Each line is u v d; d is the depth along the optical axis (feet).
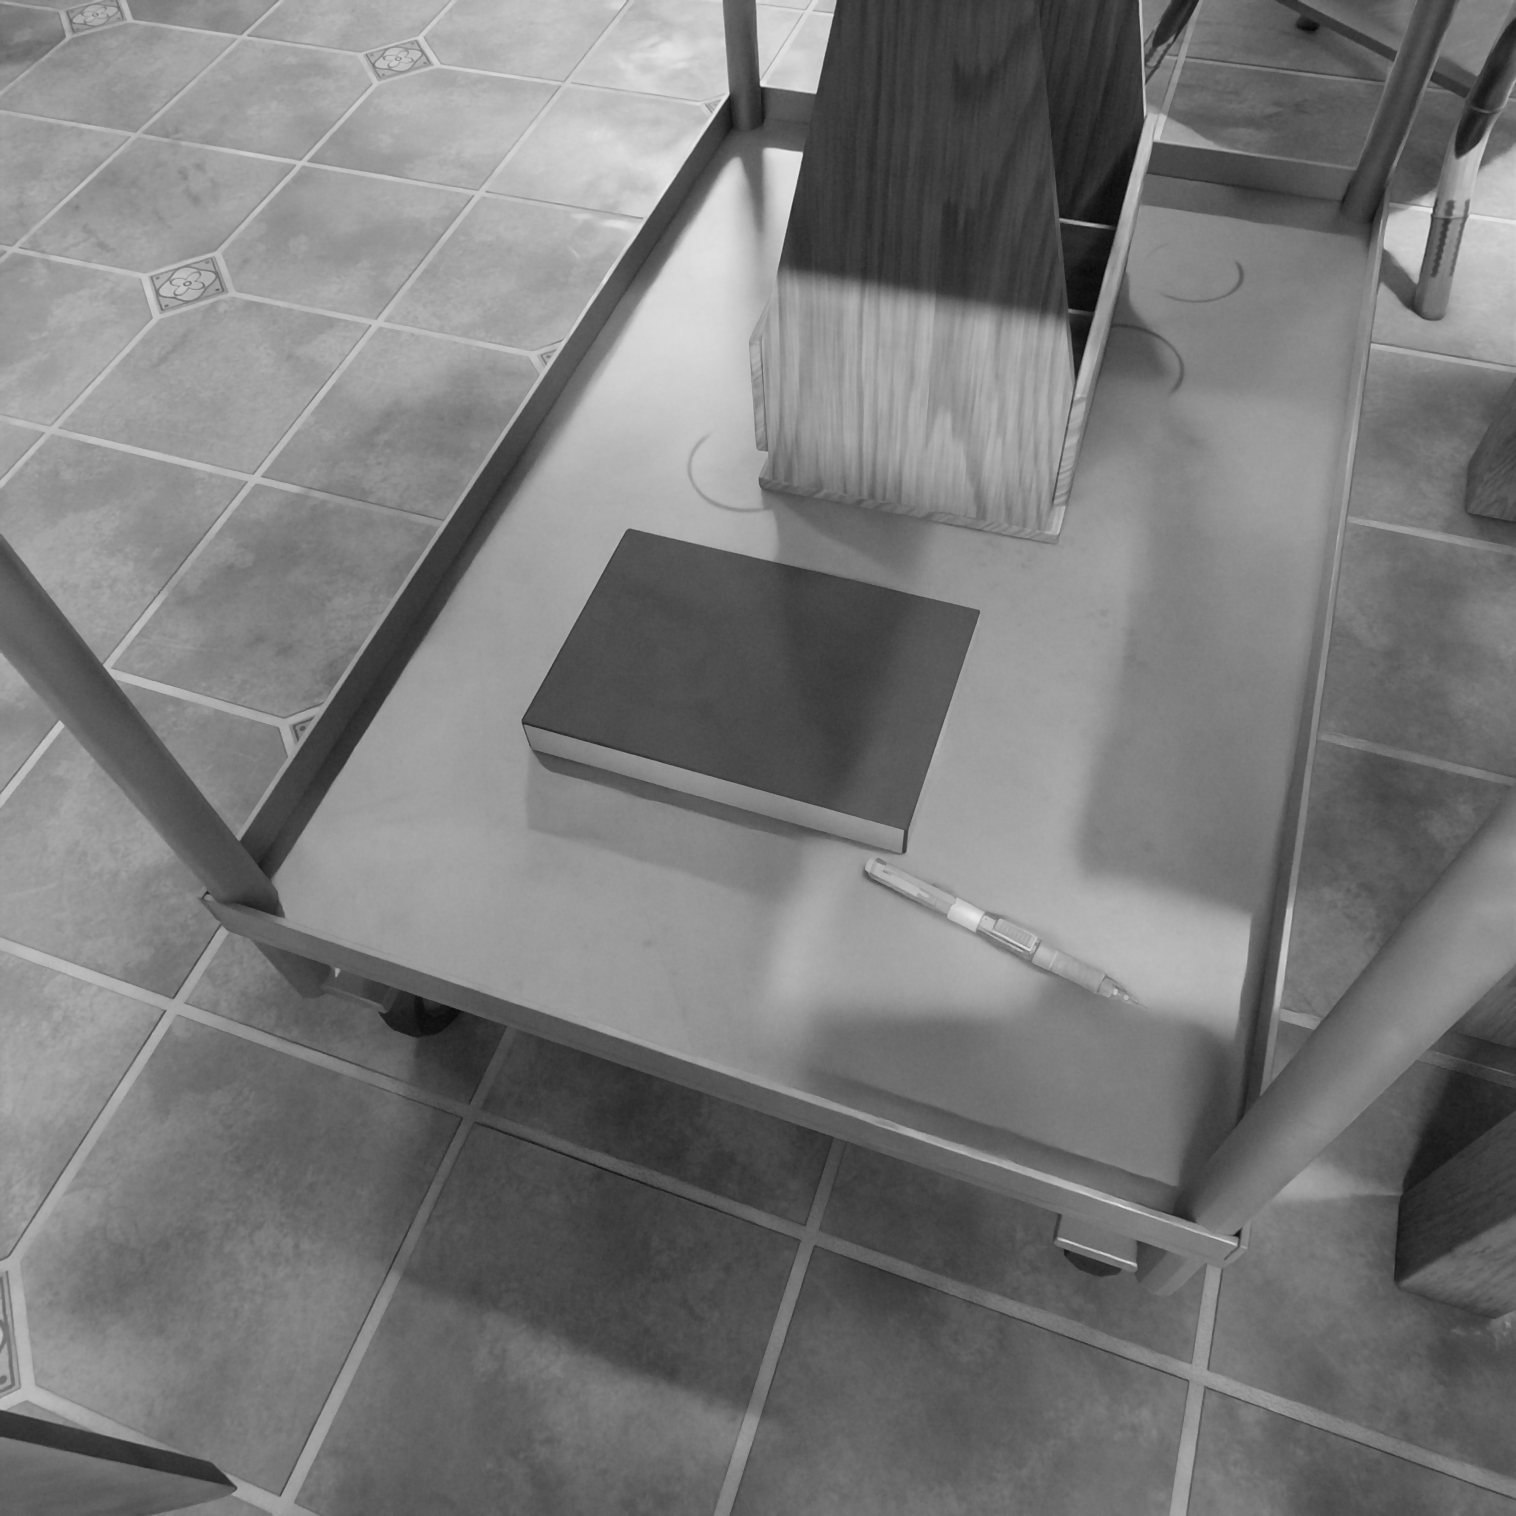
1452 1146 2.463
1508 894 0.888
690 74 4.833
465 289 4.156
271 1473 2.255
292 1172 2.554
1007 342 2.088
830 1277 2.389
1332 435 2.550
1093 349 2.190
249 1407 2.317
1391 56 3.656
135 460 3.774
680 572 2.330
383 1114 2.612
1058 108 2.611
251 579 3.477
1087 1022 1.889
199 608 3.427
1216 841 2.048
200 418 3.866
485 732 2.248
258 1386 2.336
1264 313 2.771
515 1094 2.621
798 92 3.228
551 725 2.150
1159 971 1.928
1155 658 2.261
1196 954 1.940
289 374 3.960
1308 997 2.647
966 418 2.242
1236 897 1.990
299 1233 2.486
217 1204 2.527
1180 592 2.343
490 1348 2.351
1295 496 2.462
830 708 2.139
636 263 2.952
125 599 3.461
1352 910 2.752
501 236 4.310
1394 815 2.877
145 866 2.979
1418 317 3.827
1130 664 2.256
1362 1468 2.171
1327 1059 1.192
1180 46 4.758
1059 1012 1.900
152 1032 2.745
